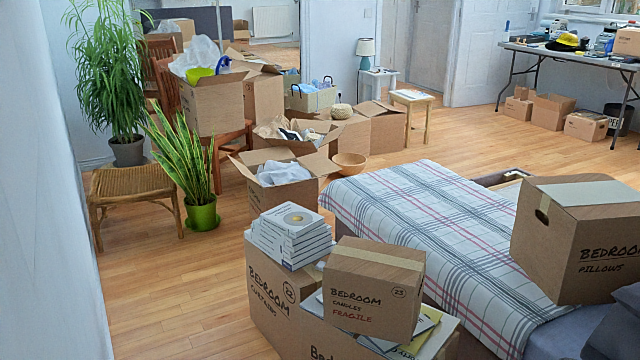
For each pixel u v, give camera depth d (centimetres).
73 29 351.5
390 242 218.1
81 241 182.7
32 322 48.0
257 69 373.5
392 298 134.4
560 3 523.3
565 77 527.5
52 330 60.1
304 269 182.7
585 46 471.7
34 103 108.8
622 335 134.7
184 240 292.8
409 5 628.0
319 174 295.5
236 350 209.5
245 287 250.1
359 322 142.3
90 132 383.1
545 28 537.3
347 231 261.8
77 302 105.3
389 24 675.5
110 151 395.8
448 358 149.3
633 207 158.4
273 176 293.3
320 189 357.0
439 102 573.5
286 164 314.4
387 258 142.2
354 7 451.4
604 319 140.3
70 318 83.9
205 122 327.8
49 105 170.7
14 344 38.4
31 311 48.8
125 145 337.4
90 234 286.4
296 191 289.3
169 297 243.1
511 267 186.9
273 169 307.7
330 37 451.3
